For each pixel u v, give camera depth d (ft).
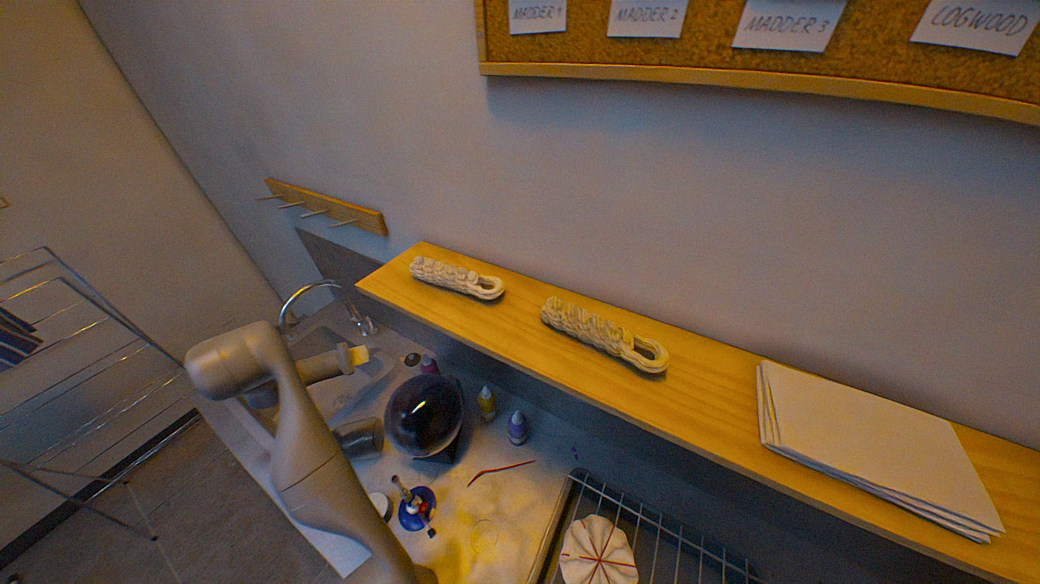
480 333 1.574
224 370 1.178
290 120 2.304
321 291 4.589
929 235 0.877
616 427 2.511
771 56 0.818
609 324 1.419
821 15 0.718
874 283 1.032
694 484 2.429
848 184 0.920
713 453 1.087
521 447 2.739
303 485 1.220
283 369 1.317
